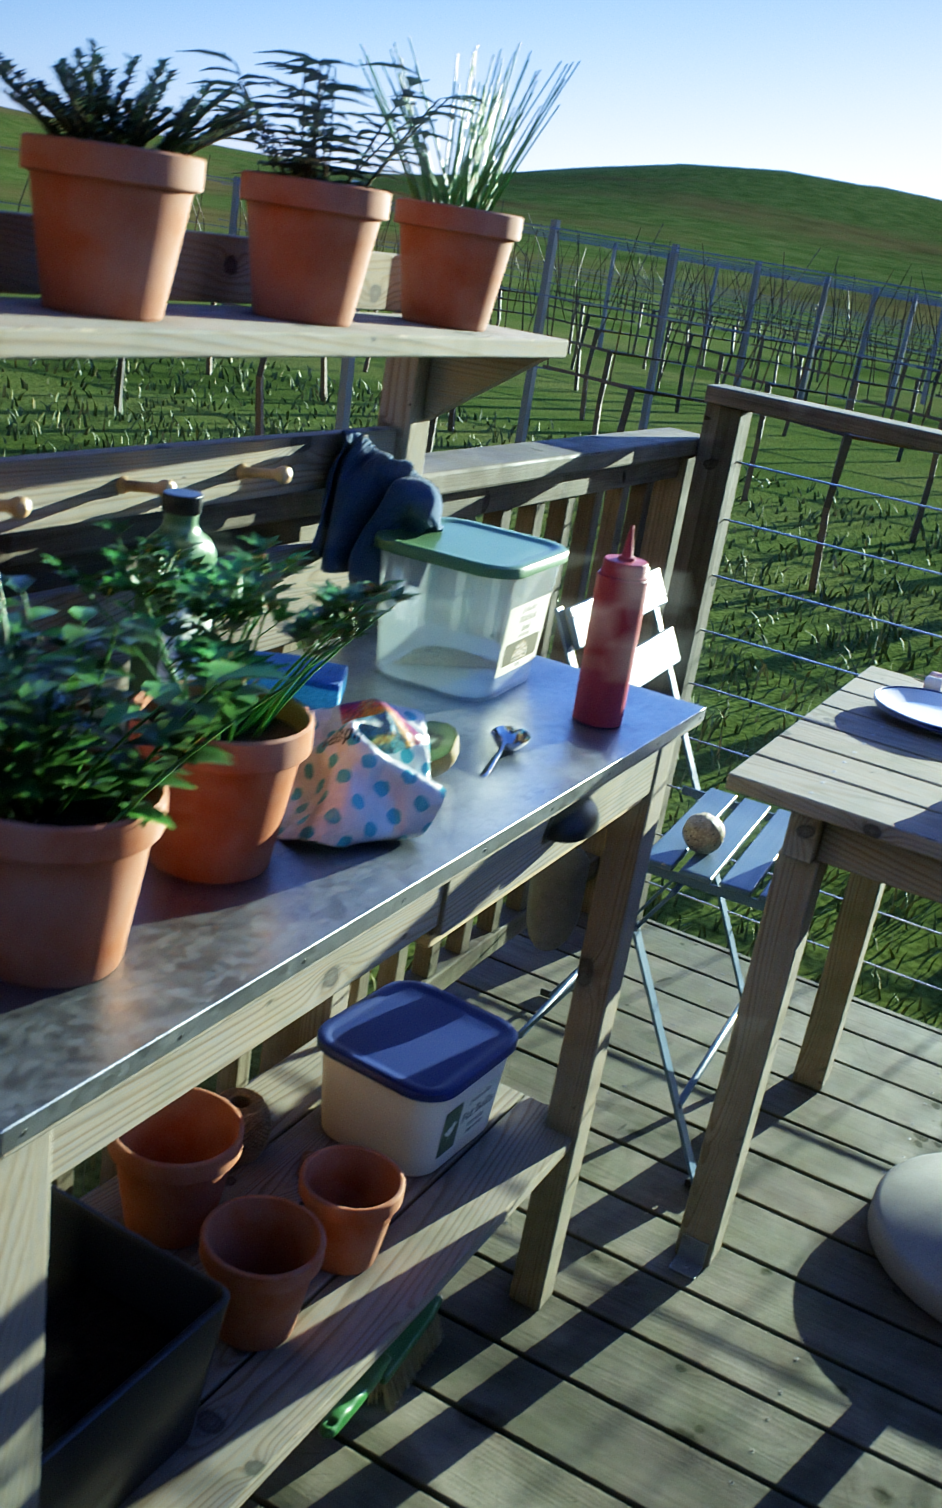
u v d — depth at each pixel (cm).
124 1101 83.6
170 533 115.5
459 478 183.6
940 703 210.4
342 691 129.6
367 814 107.2
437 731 122.8
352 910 98.3
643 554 268.8
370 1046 161.3
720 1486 159.4
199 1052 89.4
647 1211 205.9
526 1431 163.0
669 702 155.8
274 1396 127.3
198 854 97.3
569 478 219.7
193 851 97.3
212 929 92.7
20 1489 85.3
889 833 162.1
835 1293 194.0
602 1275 190.6
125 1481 112.4
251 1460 120.2
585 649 142.6
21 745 78.0
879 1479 163.5
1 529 112.4
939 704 210.2
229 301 128.0
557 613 195.7
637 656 215.1
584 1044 168.0
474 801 120.4
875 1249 202.8
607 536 245.6
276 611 93.5
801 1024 264.1
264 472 135.4
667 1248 197.9
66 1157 80.0
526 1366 172.8
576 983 166.4
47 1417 109.6
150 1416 111.5
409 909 110.5
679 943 287.9
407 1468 155.4
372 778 107.9
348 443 149.4
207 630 89.1
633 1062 242.8
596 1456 161.0
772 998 179.9
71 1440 100.6
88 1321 119.8
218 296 126.5
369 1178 148.1
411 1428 160.9
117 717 76.9
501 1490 154.5
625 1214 203.7
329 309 118.9
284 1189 154.9
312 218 114.4
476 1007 172.6
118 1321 120.5
